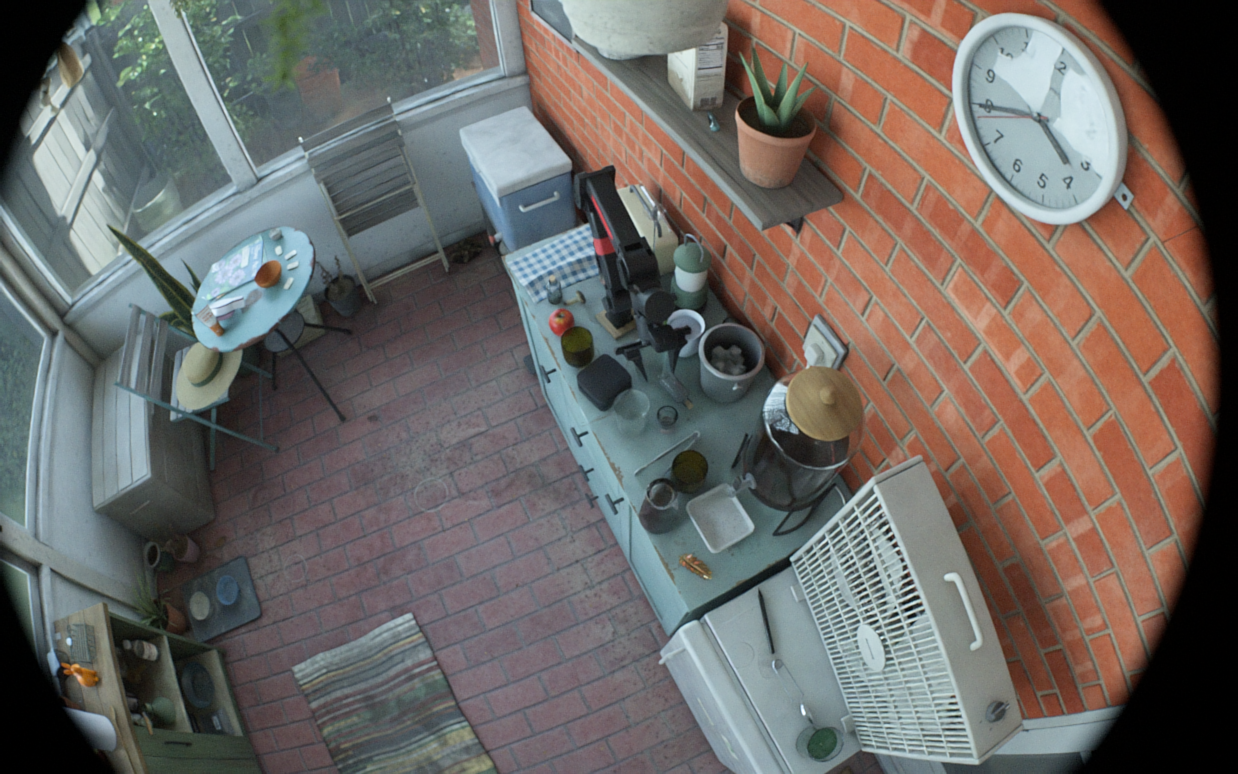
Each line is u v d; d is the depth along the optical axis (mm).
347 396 2453
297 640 1886
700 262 1348
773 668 1063
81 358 1959
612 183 1209
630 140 1618
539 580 2009
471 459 2271
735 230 1295
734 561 1176
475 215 2811
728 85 1037
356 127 2066
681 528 1224
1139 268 379
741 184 888
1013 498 714
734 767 1267
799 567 1151
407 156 2255
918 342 845
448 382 2459
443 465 2263
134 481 1698
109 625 1148
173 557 2046
